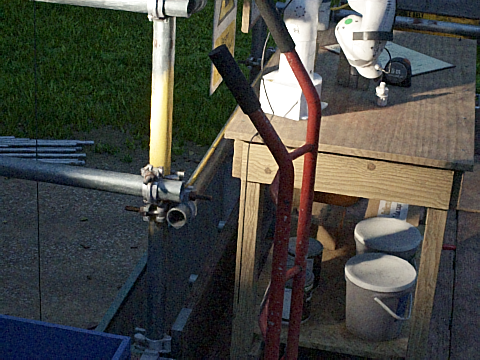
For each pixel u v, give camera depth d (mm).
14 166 2418
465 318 3224
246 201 2445
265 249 3556
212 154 2706
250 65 3498
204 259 7670
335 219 3122
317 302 2825
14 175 2425
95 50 13468
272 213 3813
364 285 2589
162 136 2369
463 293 3364
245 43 14243
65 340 2533
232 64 1715
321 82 2470
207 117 11587
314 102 2084
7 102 11624
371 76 2470
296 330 2302
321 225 3082
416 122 2465
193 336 2781
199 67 13161
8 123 11026
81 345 2528
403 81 2689
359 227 2867
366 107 2537
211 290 2945
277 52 2899
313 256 2827
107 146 10640
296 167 2373
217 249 3054
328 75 2743
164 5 2184
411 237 2836
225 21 2495
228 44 2570
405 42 3071
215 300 3030
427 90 2684
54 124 11098
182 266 7057
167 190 2358
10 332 2558
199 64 13273
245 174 2406
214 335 3053
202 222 7538
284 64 2439
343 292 2882
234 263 3267
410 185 2333
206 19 15252
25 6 15259
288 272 2207
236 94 1734
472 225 3825
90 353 2532
